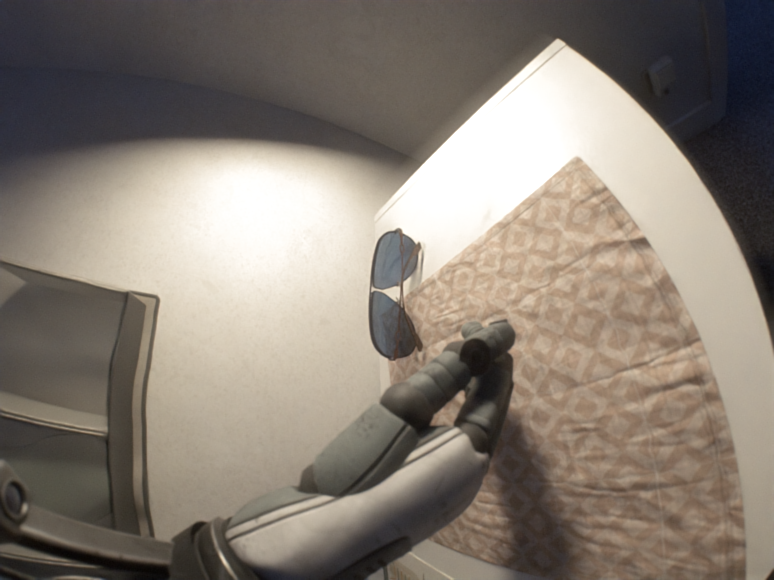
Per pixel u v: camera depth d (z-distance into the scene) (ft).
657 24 0.490
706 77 0.571
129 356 0.549
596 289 0.388
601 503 0.257
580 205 0.430
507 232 0.606
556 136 0.483
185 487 0.554
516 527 0.378
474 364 0.304
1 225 0.360
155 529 0.424
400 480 0.214
